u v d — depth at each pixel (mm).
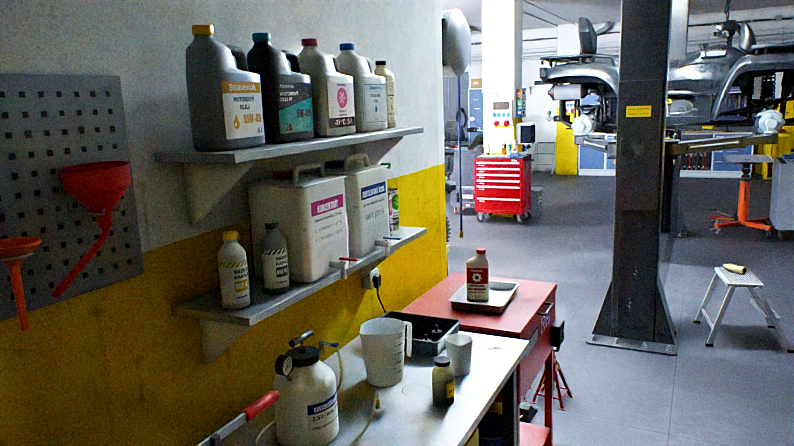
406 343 2225
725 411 3506
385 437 1685
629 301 4459
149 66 1473
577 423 3425
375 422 1764
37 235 1231
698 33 12481
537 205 9017
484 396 1892
